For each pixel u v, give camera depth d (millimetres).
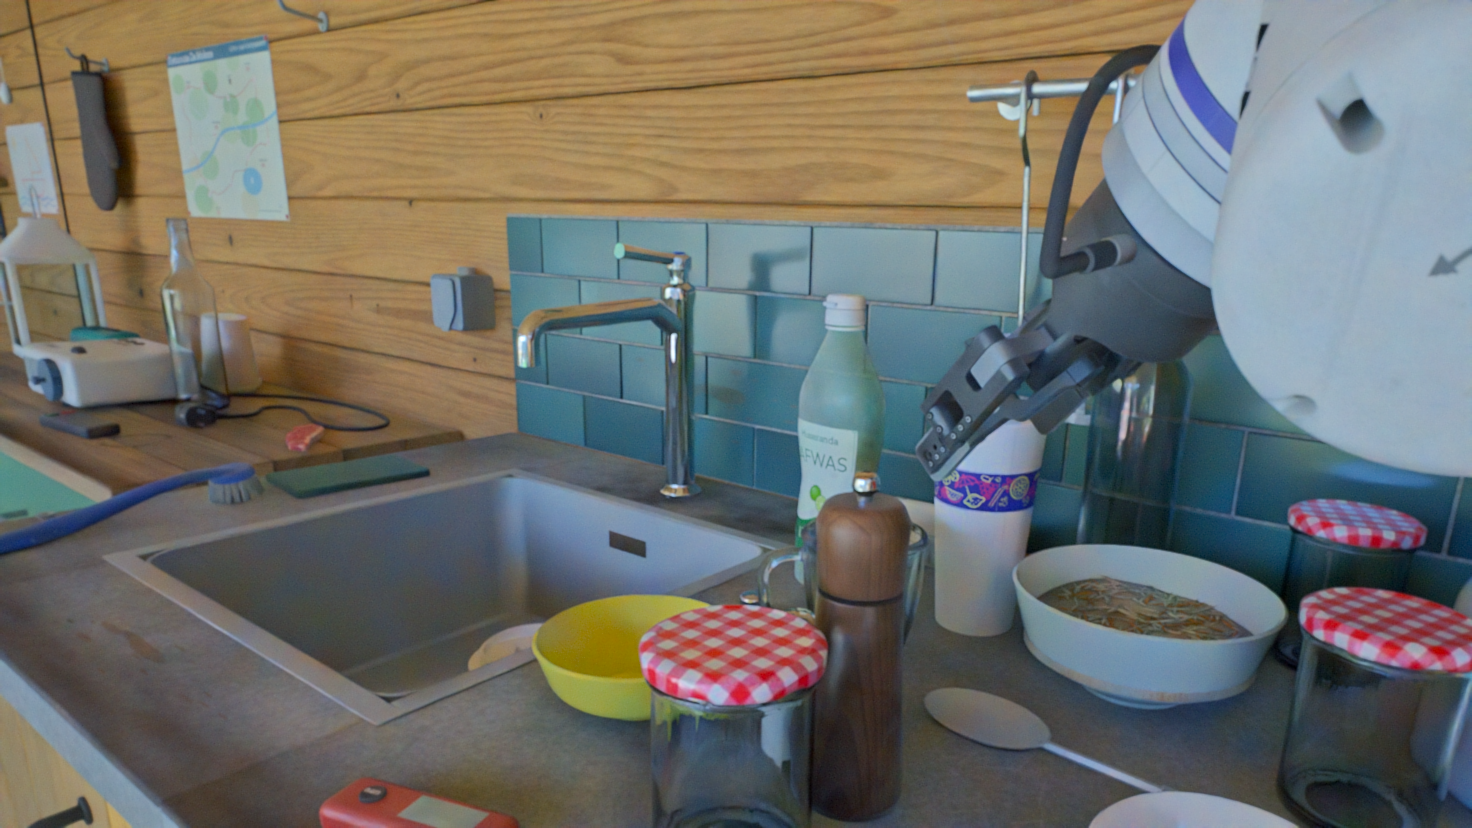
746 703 381
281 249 1669
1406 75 144
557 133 1180
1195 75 296
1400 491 698
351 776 503
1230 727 588
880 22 884
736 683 379
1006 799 504
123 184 2031
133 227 2047
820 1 917
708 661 395
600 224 1151
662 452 1170
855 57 907
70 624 674
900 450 956
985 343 377
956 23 840
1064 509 862
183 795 481
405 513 1008
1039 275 830
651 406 1169
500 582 1128
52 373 1422
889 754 476
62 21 2046
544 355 1269
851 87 917
